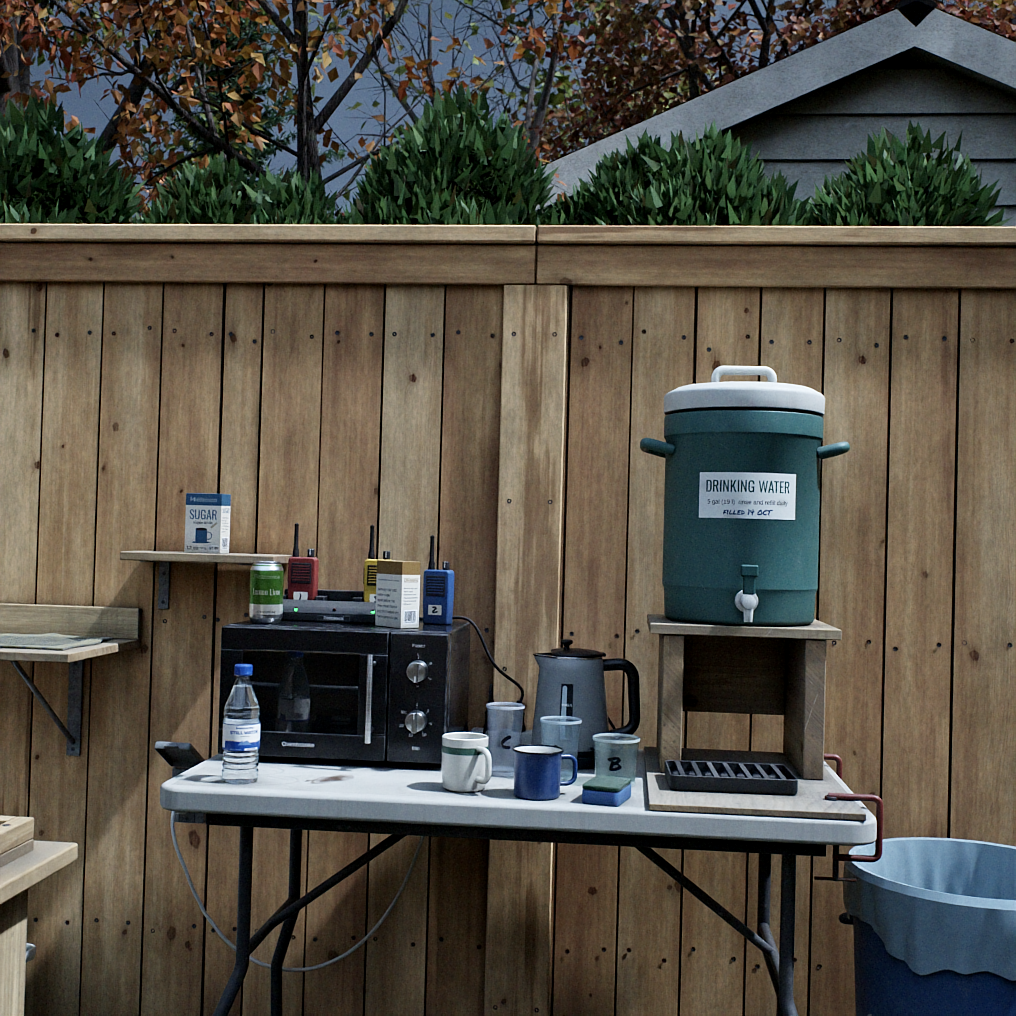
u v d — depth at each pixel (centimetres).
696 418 234.6
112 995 281.2
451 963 273.9
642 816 204.7
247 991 278.1
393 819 208.8
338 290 279.8
